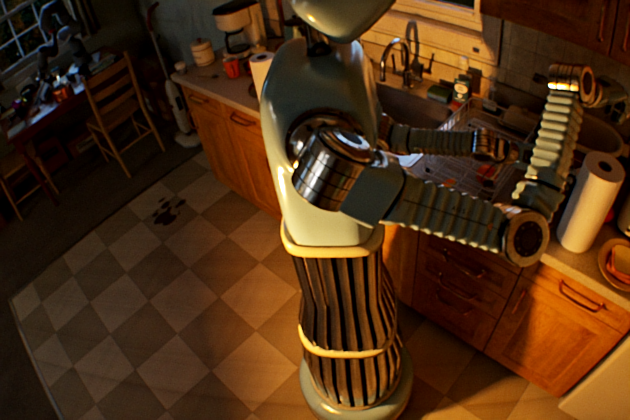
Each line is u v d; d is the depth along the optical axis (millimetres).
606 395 1151
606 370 1093
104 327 2106
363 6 503
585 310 1088
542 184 589
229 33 2024
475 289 1461
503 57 1422
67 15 2639
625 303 910
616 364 1042
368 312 1061
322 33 545
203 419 1710
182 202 2740
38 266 2489
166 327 2078
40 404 1761
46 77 2548
